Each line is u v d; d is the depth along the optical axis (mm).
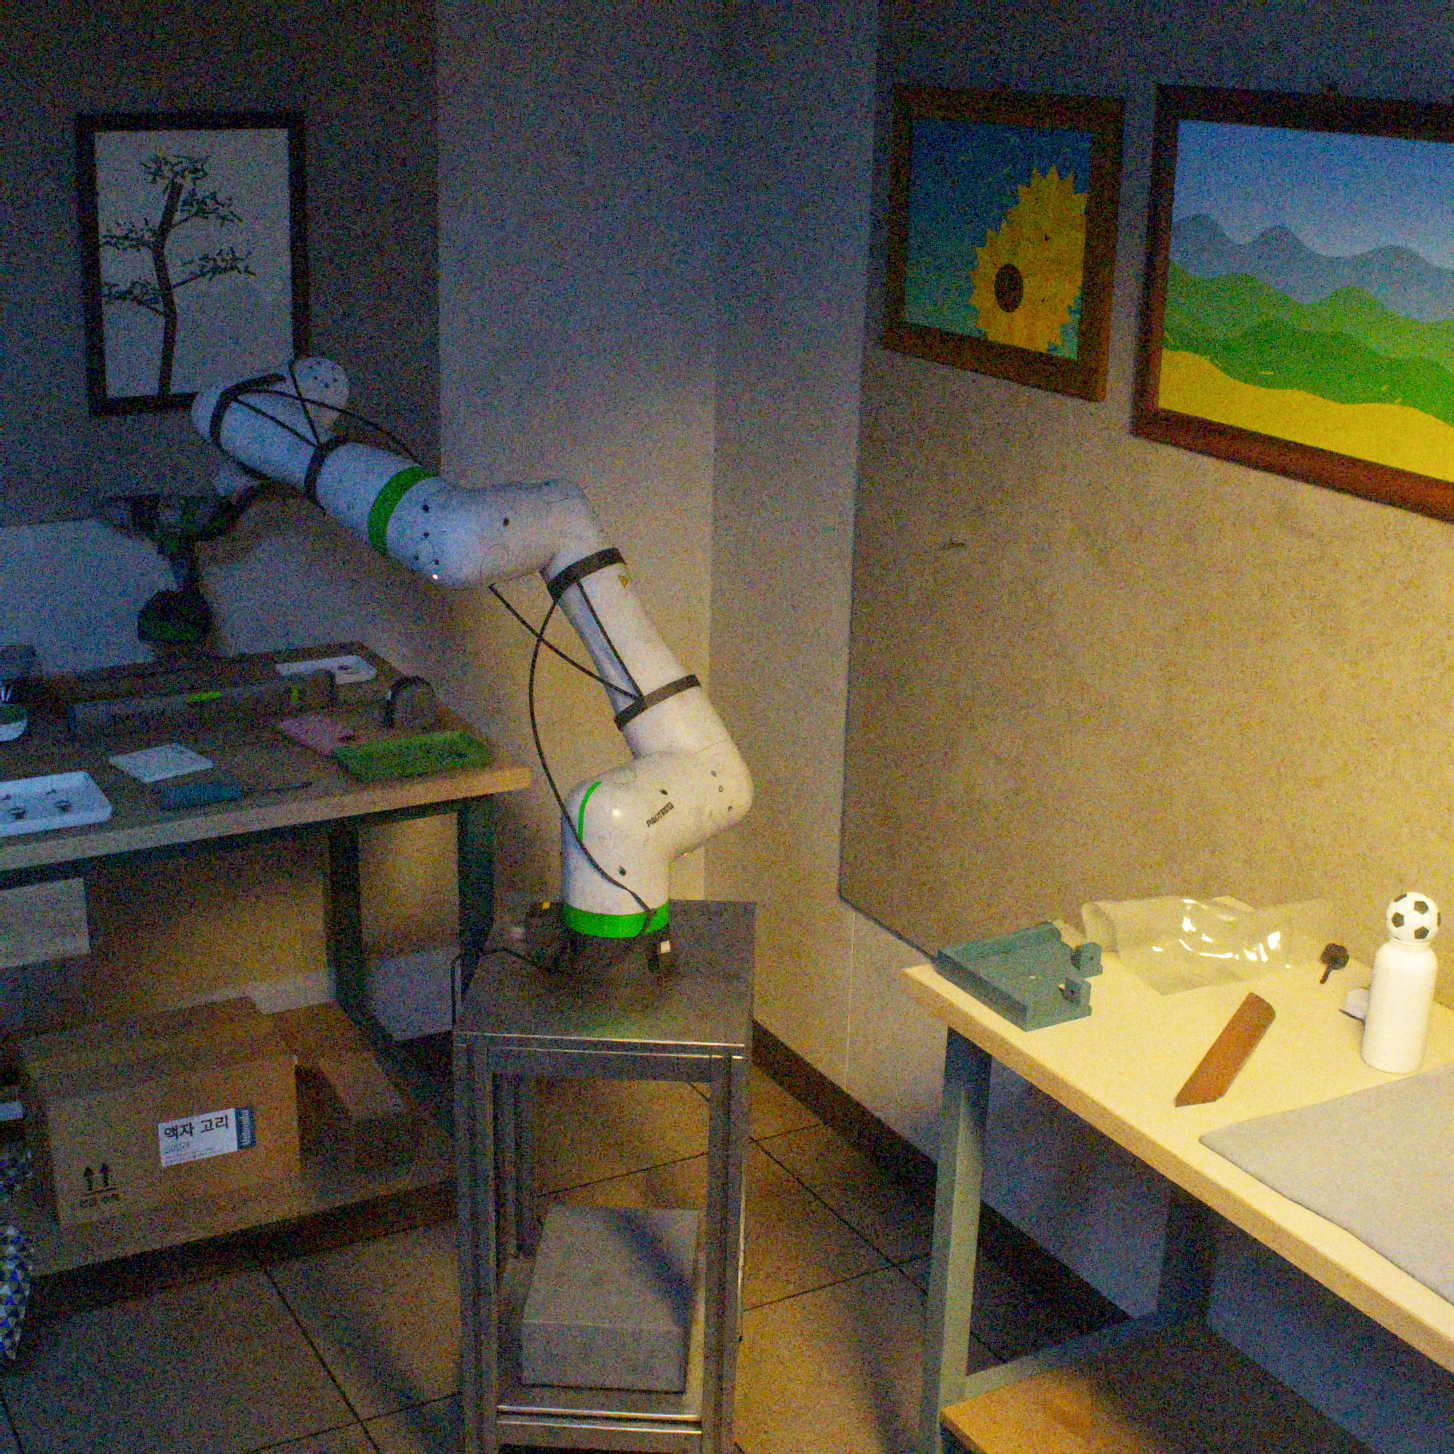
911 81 2995
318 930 3580
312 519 3360
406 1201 3372
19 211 2980
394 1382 2906
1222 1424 2507
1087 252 2676
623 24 3371
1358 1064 2186
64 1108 2804
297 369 2844
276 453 2710
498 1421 2614
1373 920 2418
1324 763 2456
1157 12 2521
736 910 2800
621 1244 2819
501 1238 3276
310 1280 3143
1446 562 2247
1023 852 3018
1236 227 2445
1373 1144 2010
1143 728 2743
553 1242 2818
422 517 2571
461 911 2966
